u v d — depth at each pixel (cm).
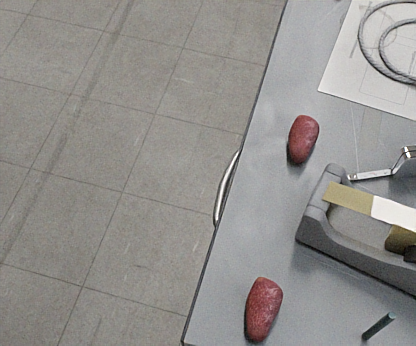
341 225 43.8
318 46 56.7
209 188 151.8
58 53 177.6
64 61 175.8
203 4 189.7
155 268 139.6
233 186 48.1
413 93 53.5
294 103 52.9
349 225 43.8
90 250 142.1
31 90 169.6
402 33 57.7
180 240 143.7
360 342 41.1
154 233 144.7
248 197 47.5
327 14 59.2
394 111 52.3
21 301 135.0
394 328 41.7
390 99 53.1
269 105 52.7
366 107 52.6
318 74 54.8
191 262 140.5
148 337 130.6
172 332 131.2
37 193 150.7
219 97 168.5
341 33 57.6
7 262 140.3
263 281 41.3
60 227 145.4
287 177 48.6
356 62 55.5
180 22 185.1
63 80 171.7
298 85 54.0
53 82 171.3
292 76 54.6
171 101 167.6
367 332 39.8
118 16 186.5
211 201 149.7
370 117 52.0
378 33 57.6
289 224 46.2
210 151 158.2
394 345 41.0
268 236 45.6
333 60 55.6
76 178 153.3
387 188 48.0
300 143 47.9
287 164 49.3
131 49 178.6
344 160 49.5
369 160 49.5
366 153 49.9
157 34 182.2
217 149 158.5
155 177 153.6
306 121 48.9
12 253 141.6
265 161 49.4
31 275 138.5
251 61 176.2
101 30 183.0
